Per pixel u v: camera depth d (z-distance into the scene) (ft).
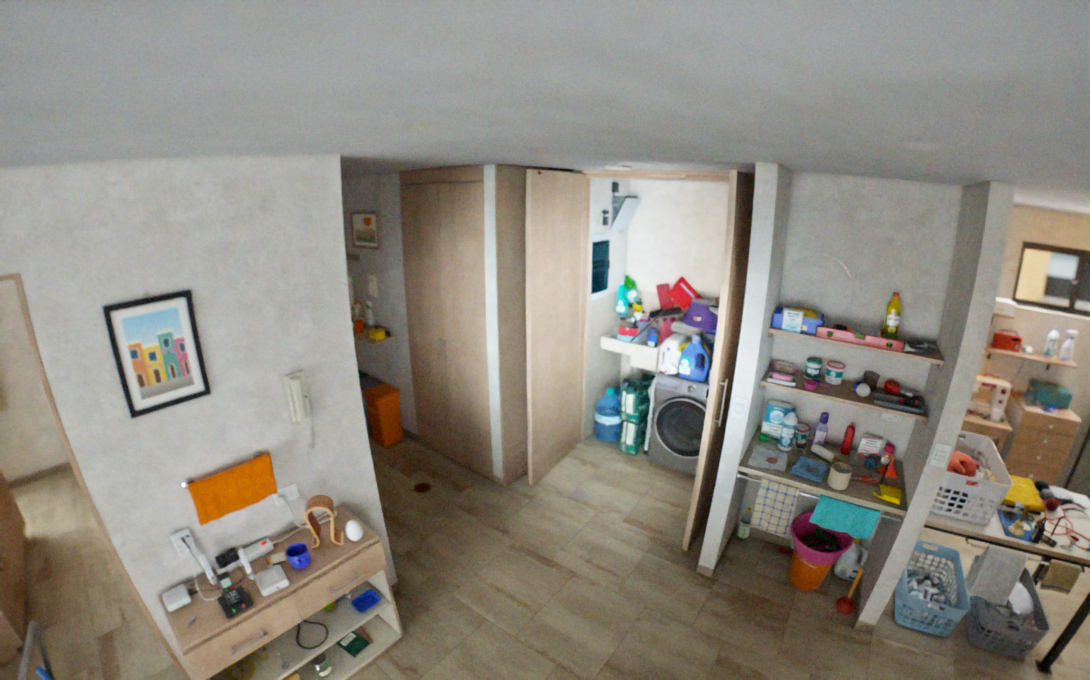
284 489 5.663
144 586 4.060
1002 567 4.904
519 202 9.909
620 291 13.523
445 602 7.588
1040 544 4.756
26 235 2.904
